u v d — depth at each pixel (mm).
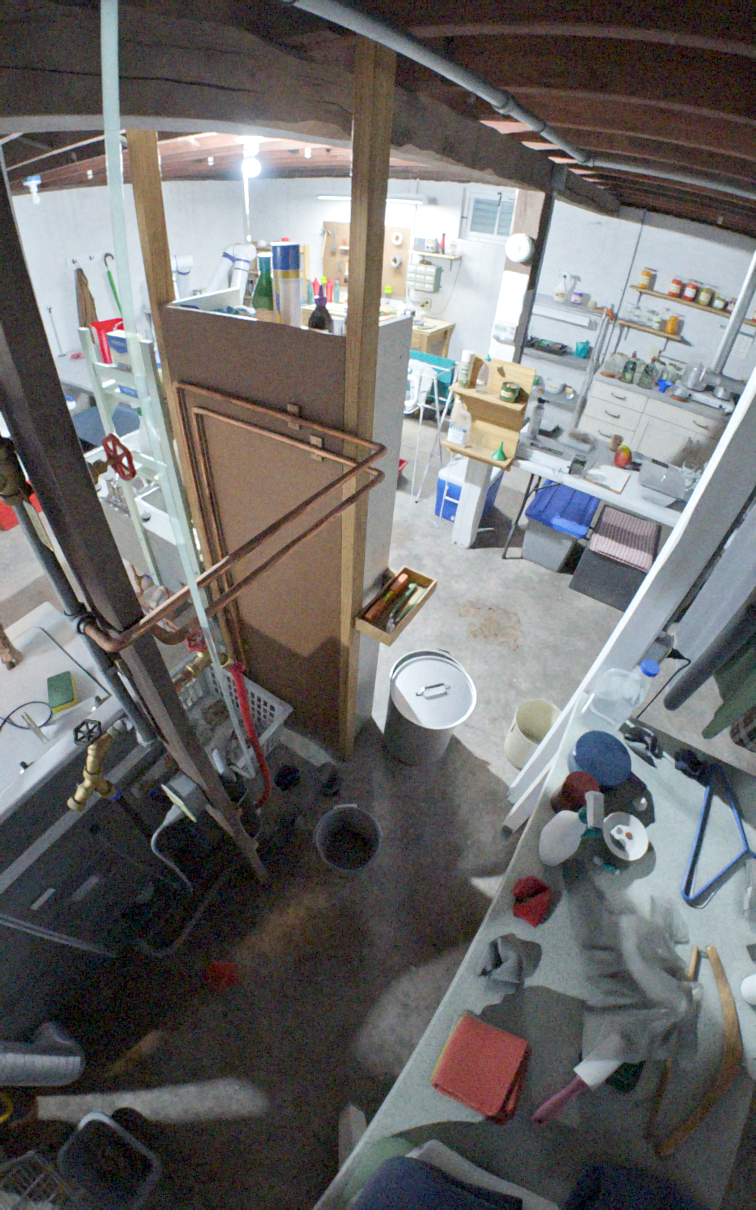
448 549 3195
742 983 726
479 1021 686
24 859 863
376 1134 579
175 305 1094
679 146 1105
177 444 1366
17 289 295
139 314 4659
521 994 757
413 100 860
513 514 3559
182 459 1396
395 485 1336
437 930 1546
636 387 3473
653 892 892
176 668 2041
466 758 2078
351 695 1686
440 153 1038
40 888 932
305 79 631
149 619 560
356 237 716
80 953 1167
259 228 5093
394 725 1906
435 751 1961
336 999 1362
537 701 2018
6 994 922
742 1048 633
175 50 451
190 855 1658
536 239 1895
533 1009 735
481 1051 634
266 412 1044
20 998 976
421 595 1507
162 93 476
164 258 1019
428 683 1824
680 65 573
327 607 1402
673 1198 442
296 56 596
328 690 1715
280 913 1567
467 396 2547
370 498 1233
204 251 4933
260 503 1296
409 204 4075
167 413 1302
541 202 1783
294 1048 1238
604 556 2687
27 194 3133
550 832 933
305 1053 1229
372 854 1649
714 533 877
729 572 1127
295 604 1497
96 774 779
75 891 1053
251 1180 927
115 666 637
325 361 903
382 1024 1308
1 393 366
